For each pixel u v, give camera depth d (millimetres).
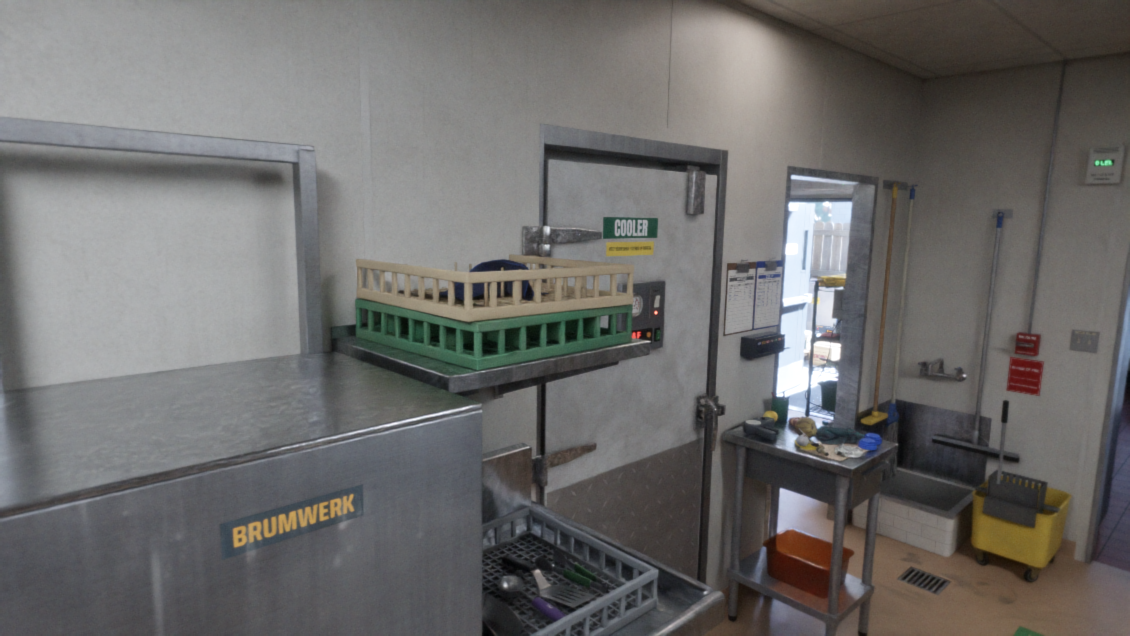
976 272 3998
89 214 1329
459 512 1164
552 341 1638
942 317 4152
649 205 2491
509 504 2093
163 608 857
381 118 1722
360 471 1023
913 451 4345
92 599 803
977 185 3954
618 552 1770
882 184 3894
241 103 1492
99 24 1306
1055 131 3644
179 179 1427
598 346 1632
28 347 1290
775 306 3207
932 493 4245
